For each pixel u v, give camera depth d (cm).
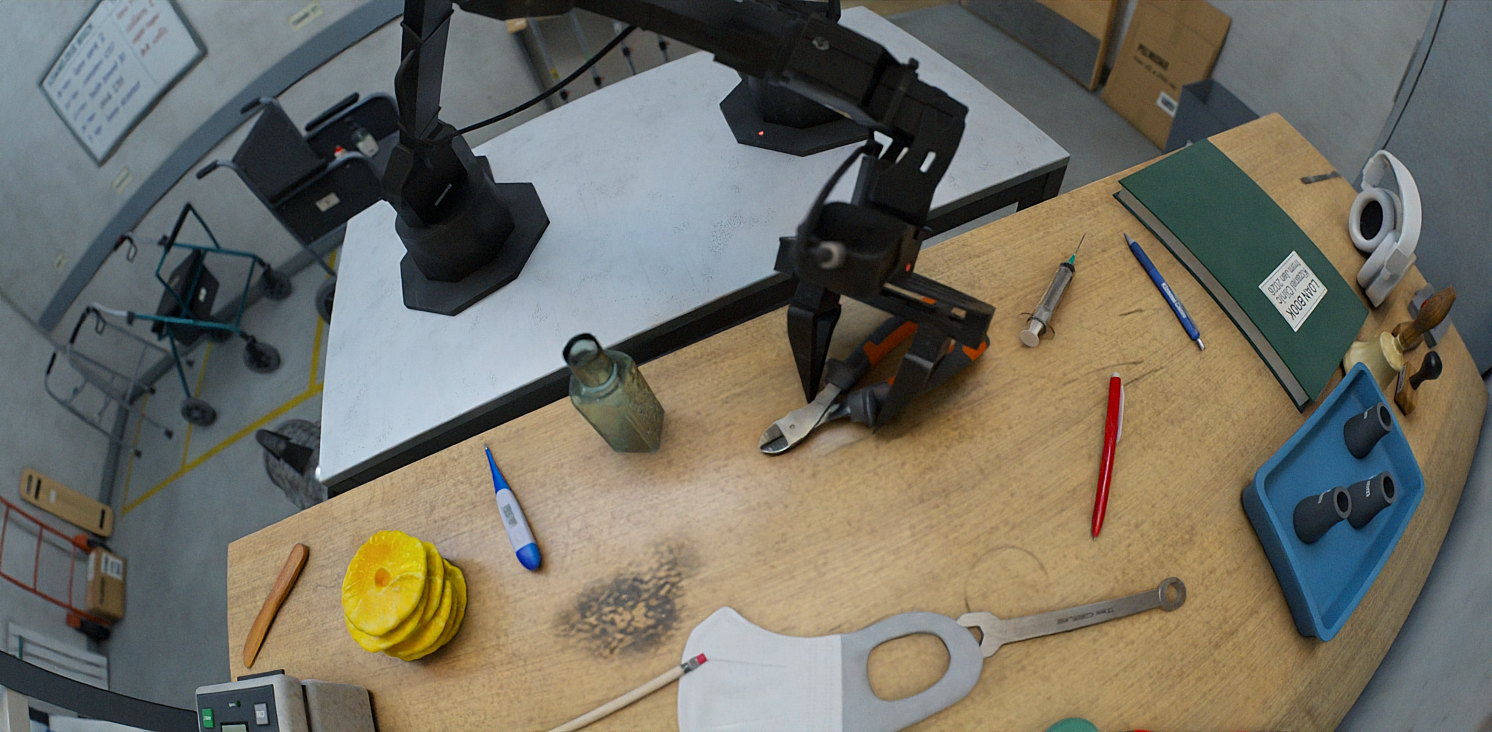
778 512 37.6
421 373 52.7
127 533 161.8
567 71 213.8
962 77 63.5
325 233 153.7
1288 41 93.0
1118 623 28.1
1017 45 217.0
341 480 49.0
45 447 134.1
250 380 193.0
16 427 112.7
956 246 47.0
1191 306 38.9
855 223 26.9
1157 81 155.7
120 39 96.1
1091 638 28.2
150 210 157.2
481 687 33.7
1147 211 43.4
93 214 135.6
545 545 39.2
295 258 221.0
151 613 134.9
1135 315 39.7
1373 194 31.2
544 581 37.6
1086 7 166.3
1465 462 18.6
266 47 143.2
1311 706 18.4
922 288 32.2
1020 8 204.0
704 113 67.2
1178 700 23.8
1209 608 26.3
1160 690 24.6
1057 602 30.1
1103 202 46.8
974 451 37.1
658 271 53.6
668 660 33.3
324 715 27.3
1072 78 198.0
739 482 39.3
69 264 139.3
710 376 44.5
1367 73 66.5
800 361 38.8
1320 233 38.9
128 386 211.3
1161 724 23.3
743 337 45.9
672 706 31.5
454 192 55.0
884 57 27.7
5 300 112.6
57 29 67.8
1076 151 172.8
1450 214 25.6
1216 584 27.0
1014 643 29.5
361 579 32.9
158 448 187.5
